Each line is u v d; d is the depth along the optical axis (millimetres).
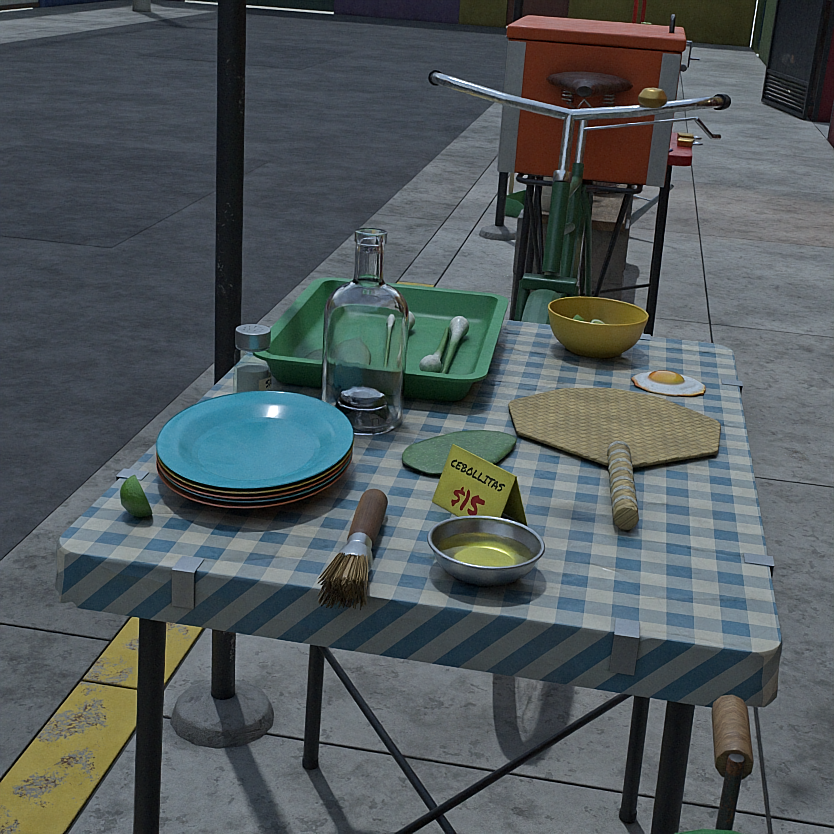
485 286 5072
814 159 8773
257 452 1280
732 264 5700
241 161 1885
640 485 1324
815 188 7689
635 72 3107
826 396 4078
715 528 1237
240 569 1098
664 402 1551
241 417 1356
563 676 1057
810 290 5350
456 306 1831
